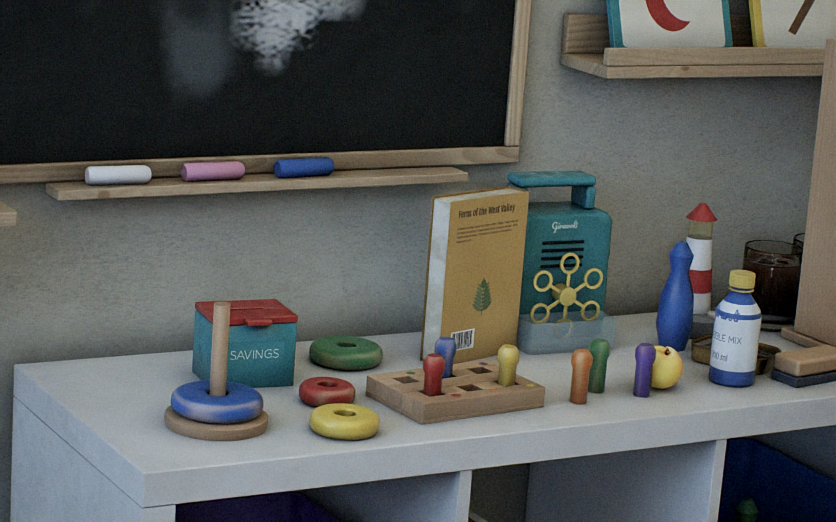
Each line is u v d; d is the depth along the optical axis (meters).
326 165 2.689
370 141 2.753
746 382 2.696
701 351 2.784
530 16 2.838
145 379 2.554
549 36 2.860
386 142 2.765
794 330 2.923
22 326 2.596
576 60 2.841
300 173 2.672
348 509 2.678
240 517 2.718
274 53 2.659
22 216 2.563
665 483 2.709
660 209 3.016
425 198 2.827
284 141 2.694
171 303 2.685
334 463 2.357
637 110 2.957
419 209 2.826
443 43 2.770
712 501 2.636
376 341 2.780
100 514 2.359
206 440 2.361
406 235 2.826
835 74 2.818
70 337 2.630
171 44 2.590
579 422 2.517
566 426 2.499
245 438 2.373
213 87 2.630
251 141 2.672
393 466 2.395
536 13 2.842
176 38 2.591
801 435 3.027
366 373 2.643
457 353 2.707
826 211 2.850
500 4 2.798
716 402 2.630
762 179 3.091
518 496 3.015
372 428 2.401
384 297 2.832
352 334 2.822
